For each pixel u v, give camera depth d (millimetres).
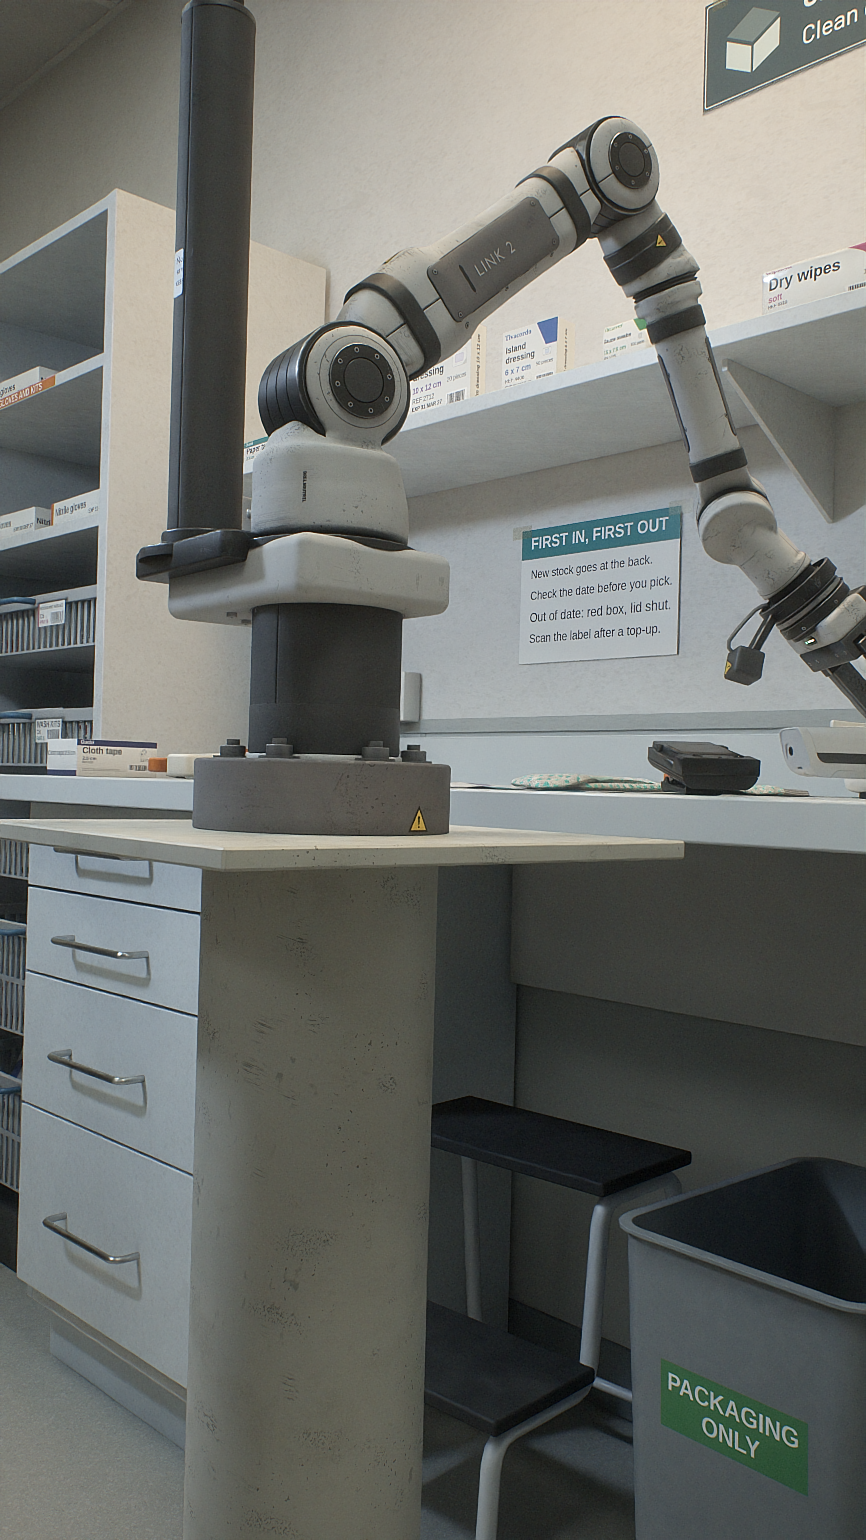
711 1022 1719
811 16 1646
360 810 759
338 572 773
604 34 1900
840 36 1615
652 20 1835
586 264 1913
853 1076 1569
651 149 939
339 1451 762
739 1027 1687
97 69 3028
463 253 863
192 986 1594
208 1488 778
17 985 2280
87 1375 1874
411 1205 796
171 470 879
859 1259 1350
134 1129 1685
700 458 999
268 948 763
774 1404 1050
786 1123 1634
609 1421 1793
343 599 781
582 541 1899
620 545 1847
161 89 2814
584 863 1835
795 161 1660
